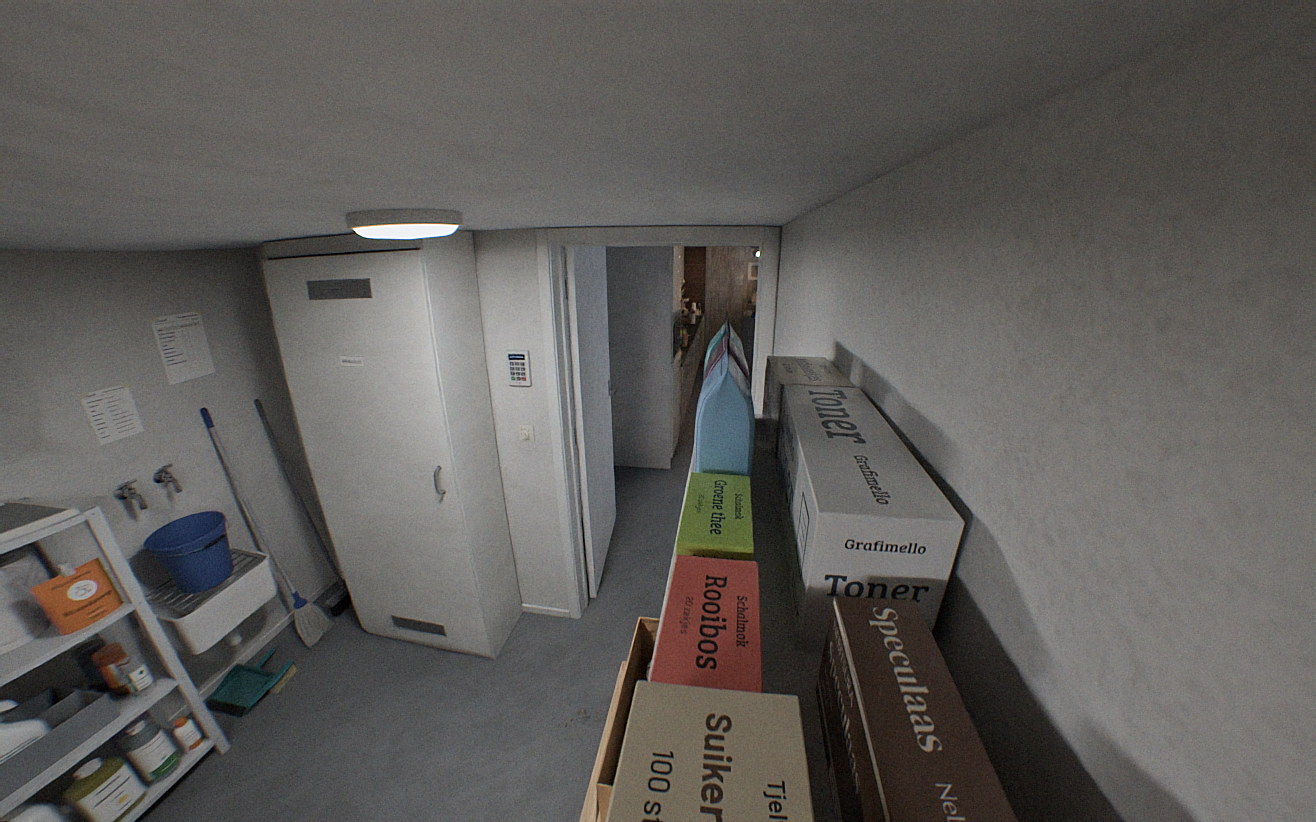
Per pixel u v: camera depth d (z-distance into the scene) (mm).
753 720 190
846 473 367
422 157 419
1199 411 148
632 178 602
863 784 194
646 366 3839
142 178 372
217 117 240
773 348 1808
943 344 375
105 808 1212
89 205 492
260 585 1768
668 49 205
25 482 1215
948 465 357
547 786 1546
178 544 1608
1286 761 118
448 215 940
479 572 1963
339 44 173
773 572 444
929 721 199
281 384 2184
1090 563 199
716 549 371
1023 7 145
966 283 337
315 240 1542
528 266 1831
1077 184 214
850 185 625
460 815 1418
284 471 2215
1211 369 144
